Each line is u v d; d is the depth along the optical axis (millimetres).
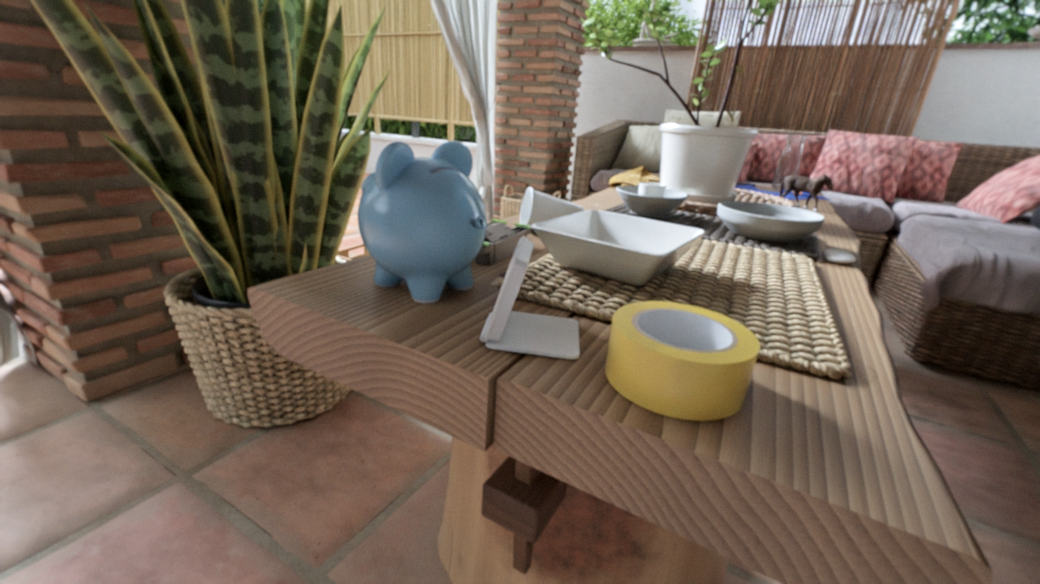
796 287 633
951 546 256
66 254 1052
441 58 4455
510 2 2822
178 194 880
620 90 3668
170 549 802
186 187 855
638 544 557
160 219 1194
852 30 2817
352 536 850
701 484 322
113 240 1132
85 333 1116
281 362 1046
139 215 1166
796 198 1376
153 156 817
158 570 766
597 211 756
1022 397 1479
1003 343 1612
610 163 3278
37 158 984
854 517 276
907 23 2661
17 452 989
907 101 2740
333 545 830
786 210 967
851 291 666
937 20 2583
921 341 1606
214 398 1100
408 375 438
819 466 311
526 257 412
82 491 905
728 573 827
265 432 1099
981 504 1026
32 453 989
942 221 1985
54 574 749
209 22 746
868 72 2822
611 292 567
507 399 392
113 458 990
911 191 2610
